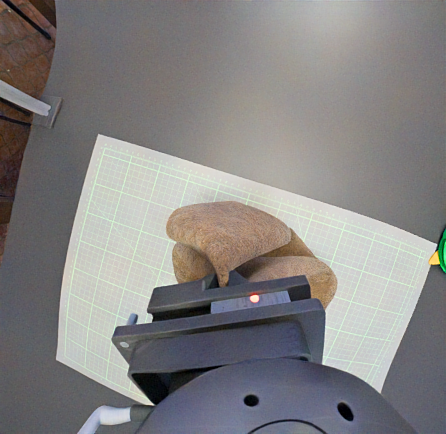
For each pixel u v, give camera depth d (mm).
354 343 385
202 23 397
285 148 390
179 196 407
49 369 451
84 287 430
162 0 403
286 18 382
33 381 455
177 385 107
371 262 379
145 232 415
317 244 387
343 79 377
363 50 370
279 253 385
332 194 385
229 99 397
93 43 420
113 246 421
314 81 382
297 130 388
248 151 396
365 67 371
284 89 388
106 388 438
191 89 403
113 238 421
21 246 448
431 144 363
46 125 421
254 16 387
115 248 421
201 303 135
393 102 368
